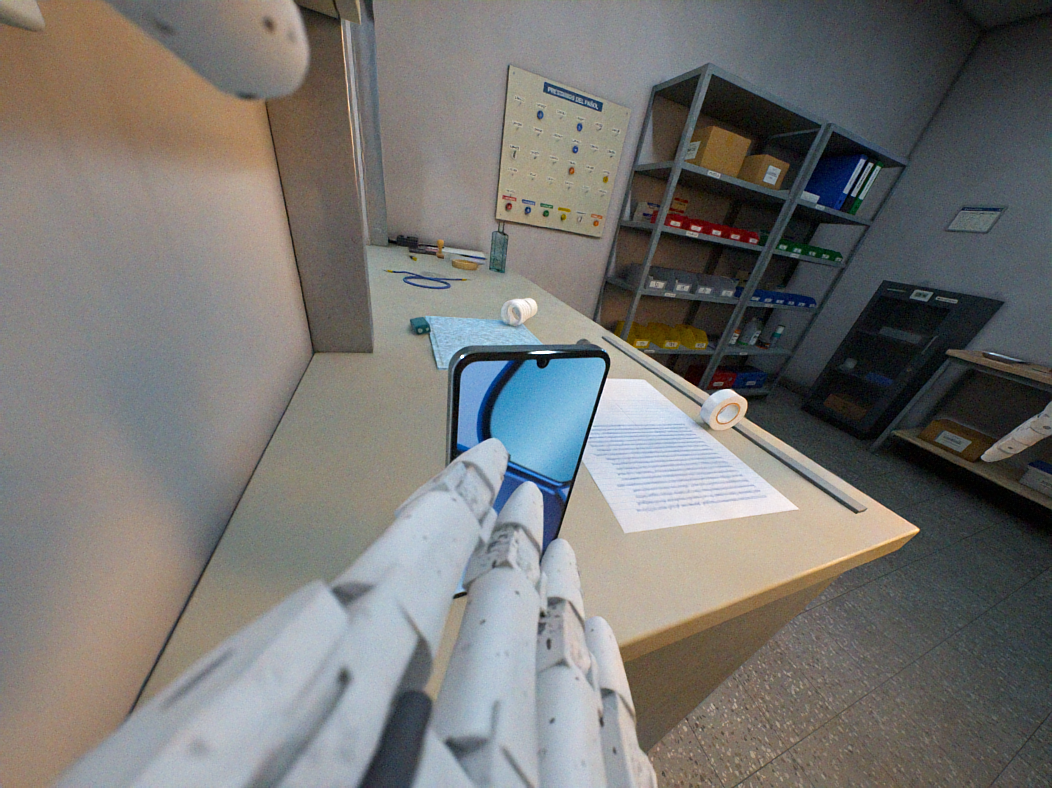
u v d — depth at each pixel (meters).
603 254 2.255
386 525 0.239
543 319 0.820
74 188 0.128
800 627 1.234
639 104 1.853
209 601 0.180
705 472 0.360
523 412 0.145
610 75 1.737
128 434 0.148
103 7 0.145
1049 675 1.226
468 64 1.531
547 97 1.681
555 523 0.206
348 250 0.412
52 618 0.113
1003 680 1.182
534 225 2.003
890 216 2.827
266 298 0.307
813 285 3.149
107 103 0.145
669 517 0.292
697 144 1.841
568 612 0.075
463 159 1.713
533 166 1.821
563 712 0.052
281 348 0.340
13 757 0.101
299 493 0.251
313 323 0.442
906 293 2.446
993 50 2.310
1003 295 2.315
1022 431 0.291
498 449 0.094
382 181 1.378
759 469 0.383
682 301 2.708
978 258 2.408
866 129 2.440
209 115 0.226
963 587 1.534
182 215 0.192
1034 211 2.188
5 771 0.099
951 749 0.977
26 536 0.107
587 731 0.051
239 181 0.265
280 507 0.238
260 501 0.240
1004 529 1.988
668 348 2.397
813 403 3.033
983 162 2.369
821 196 2.300
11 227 0.107
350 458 0.292
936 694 1.104
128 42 0.158
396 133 1.572
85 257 0.131
